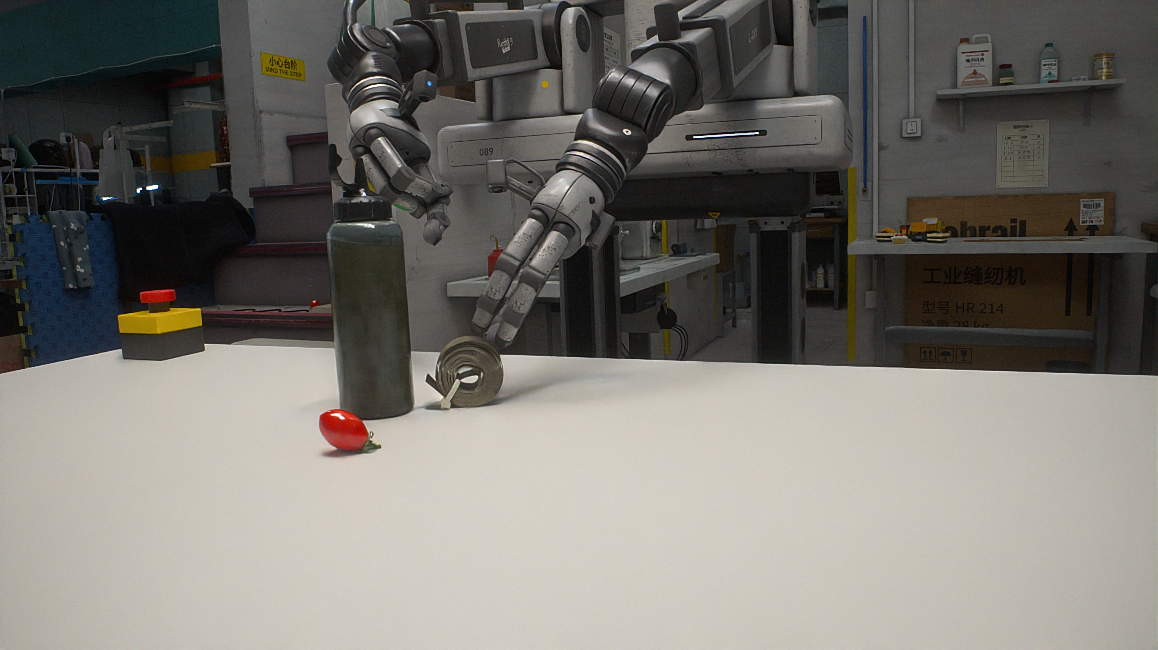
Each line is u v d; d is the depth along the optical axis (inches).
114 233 103.47
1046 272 145.05
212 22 215.69
